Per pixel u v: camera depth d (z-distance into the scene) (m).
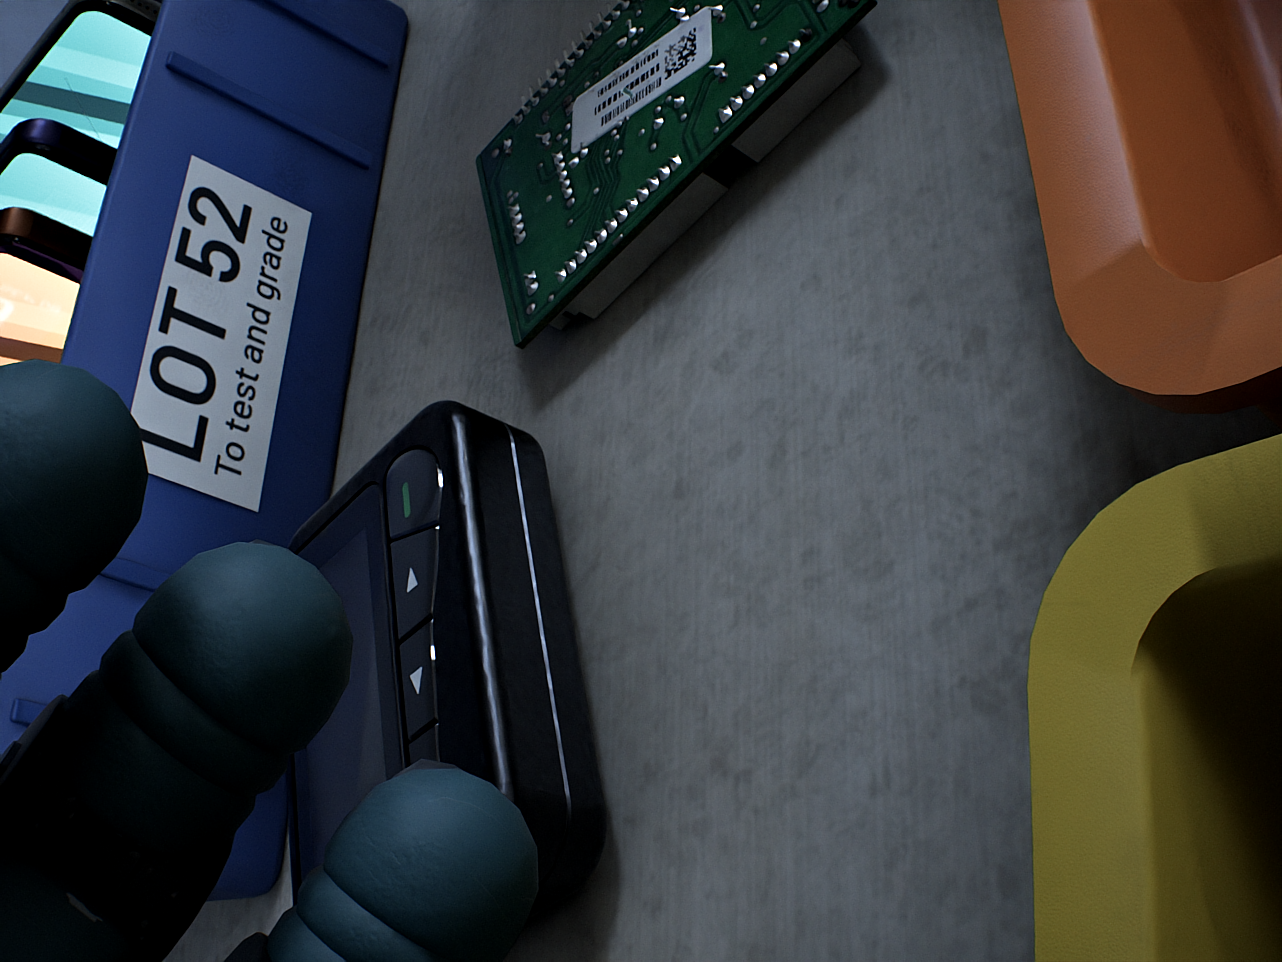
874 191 0.202
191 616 0.085
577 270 0.235
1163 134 0.122
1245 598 0.099
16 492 0.074
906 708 0.169
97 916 0.082
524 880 0.089
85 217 0.302
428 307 0.287
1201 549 0.098
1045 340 0.171
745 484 0.202
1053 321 0.171
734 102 0.217
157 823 0.084
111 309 0.265
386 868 0.085
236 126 0.296
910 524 0.178
